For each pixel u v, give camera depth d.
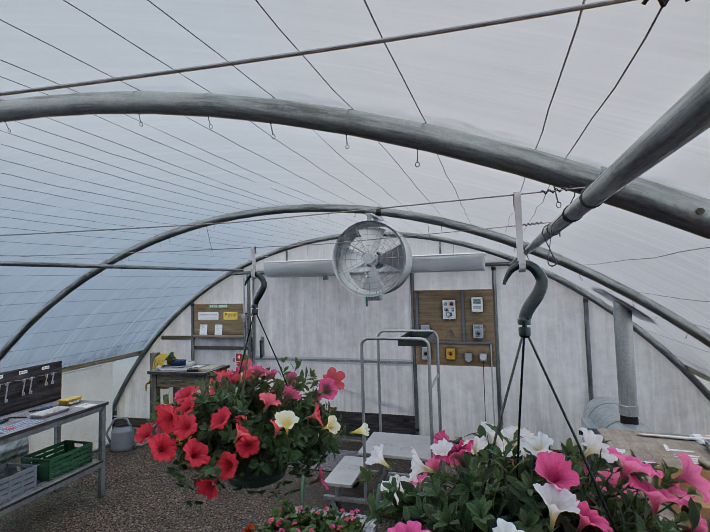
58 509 3.939
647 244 1.407
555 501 0.667
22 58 1.118
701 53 0.456
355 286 2.980
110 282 4.254
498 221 2.314
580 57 0.537
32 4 0.828
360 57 0.758
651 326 3.768
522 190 1.377
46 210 2.596
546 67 0.589
